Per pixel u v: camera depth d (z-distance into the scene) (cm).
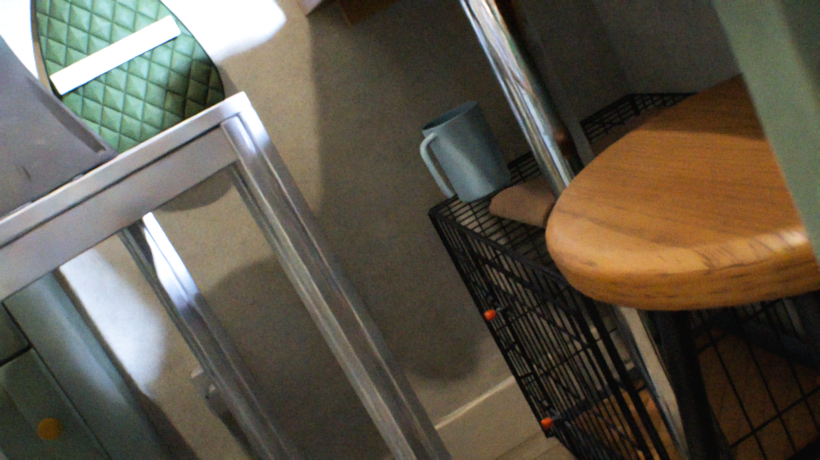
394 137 146.5
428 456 89.1
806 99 14.3
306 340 147.5
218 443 146.0
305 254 82.4
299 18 139.7
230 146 78.9
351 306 85.1
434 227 150.6
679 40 132.7
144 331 140.3
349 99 143.6
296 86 141.1
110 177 71.1
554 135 73.4
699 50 129.0
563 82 153.0
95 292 137.5
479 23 71.5
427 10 144.9
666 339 58.4
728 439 123.2
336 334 84.9
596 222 49.2
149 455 129.4
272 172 81.5
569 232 49.7
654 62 143.5
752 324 151.1
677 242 41.1
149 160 73.5
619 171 55.9
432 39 145.8
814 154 14.9
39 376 107.2
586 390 155.9
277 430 116.6
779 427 121.2
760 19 14.3
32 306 116.2
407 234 149.5
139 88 128.8
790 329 146.3
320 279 83.1
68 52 126.7
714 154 50.5
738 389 132.8
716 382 137.3
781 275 37.0
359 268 148.1
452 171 132.0
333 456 151.6
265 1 138.0
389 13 143.3
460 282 153.2
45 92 81.6
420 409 89.0
